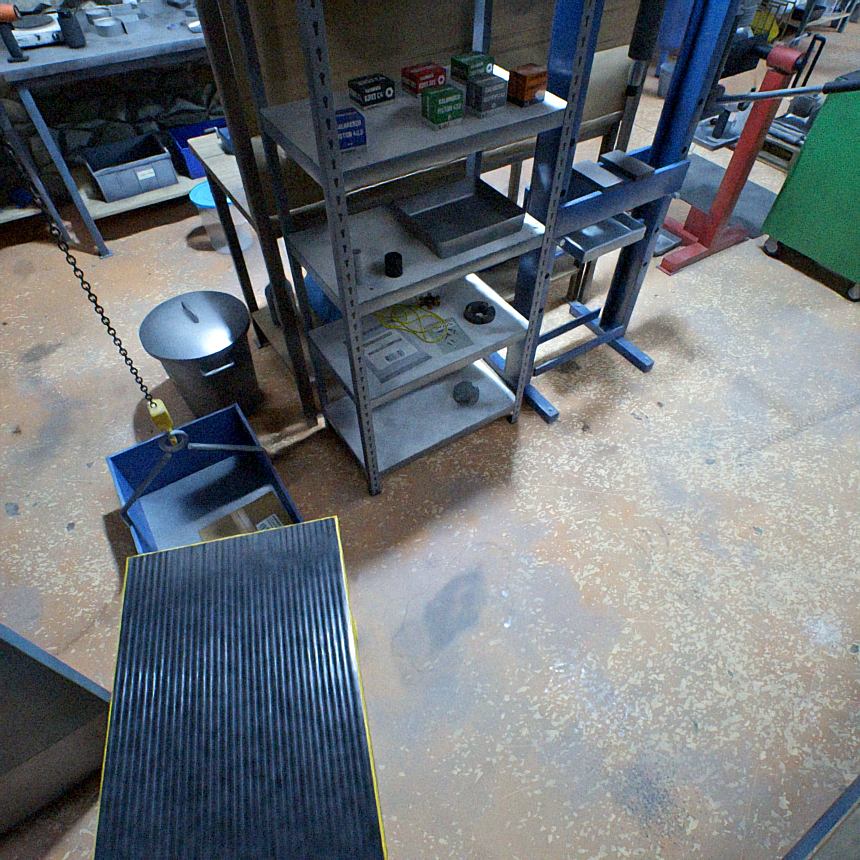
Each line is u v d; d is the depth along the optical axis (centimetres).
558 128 159.1
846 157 254.4
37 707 117.5
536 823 145.0
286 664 108.3
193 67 326.9
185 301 207.4
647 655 172.0
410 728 158.9
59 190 330.6
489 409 219.5
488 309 195.5
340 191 119.2
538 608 181.2
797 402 239.0
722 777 151.8
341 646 110.6
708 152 386.5
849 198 260.2
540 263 172.0
